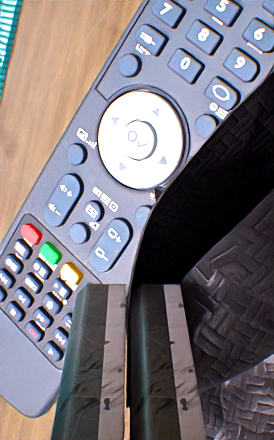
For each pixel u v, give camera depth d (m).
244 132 0.114
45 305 0.224
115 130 0.202
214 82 0.181
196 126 0.186
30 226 0.224
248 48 0.177
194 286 0.120
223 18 0.177
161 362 0.092
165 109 0.191
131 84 0.197
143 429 0.077
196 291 0.120
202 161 0.112
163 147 0.194
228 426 0.182
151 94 0.193
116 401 0.082
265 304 0.120
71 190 0.212
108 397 0.083
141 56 0.194
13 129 0.252
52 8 0.234
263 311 0.120
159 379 0.087
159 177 0.196
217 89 0.181
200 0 0.181
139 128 0.196
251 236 0.112
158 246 0.126
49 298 0.223
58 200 0.215
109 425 0.077
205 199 0.127
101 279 0.213
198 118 0.185
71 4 0.230
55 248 0.221
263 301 0.119
